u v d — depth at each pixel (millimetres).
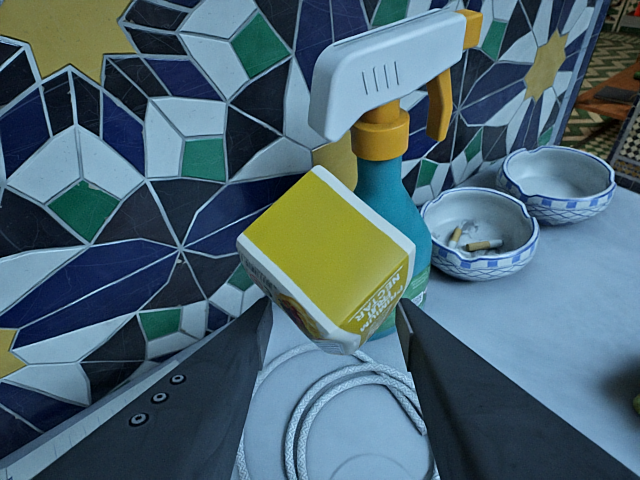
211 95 231
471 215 396
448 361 107
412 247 100
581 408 258
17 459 276
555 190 415
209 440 82
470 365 105
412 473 242
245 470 249
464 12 195
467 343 303
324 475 246
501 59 380
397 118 205
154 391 96
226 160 260
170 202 251
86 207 222
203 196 264
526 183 430
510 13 352
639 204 398
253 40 228
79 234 228
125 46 193
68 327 255
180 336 320
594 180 402
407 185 398
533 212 373
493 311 322
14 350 241
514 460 73
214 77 226
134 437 80
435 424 98
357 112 189
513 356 291
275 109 261
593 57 2823
